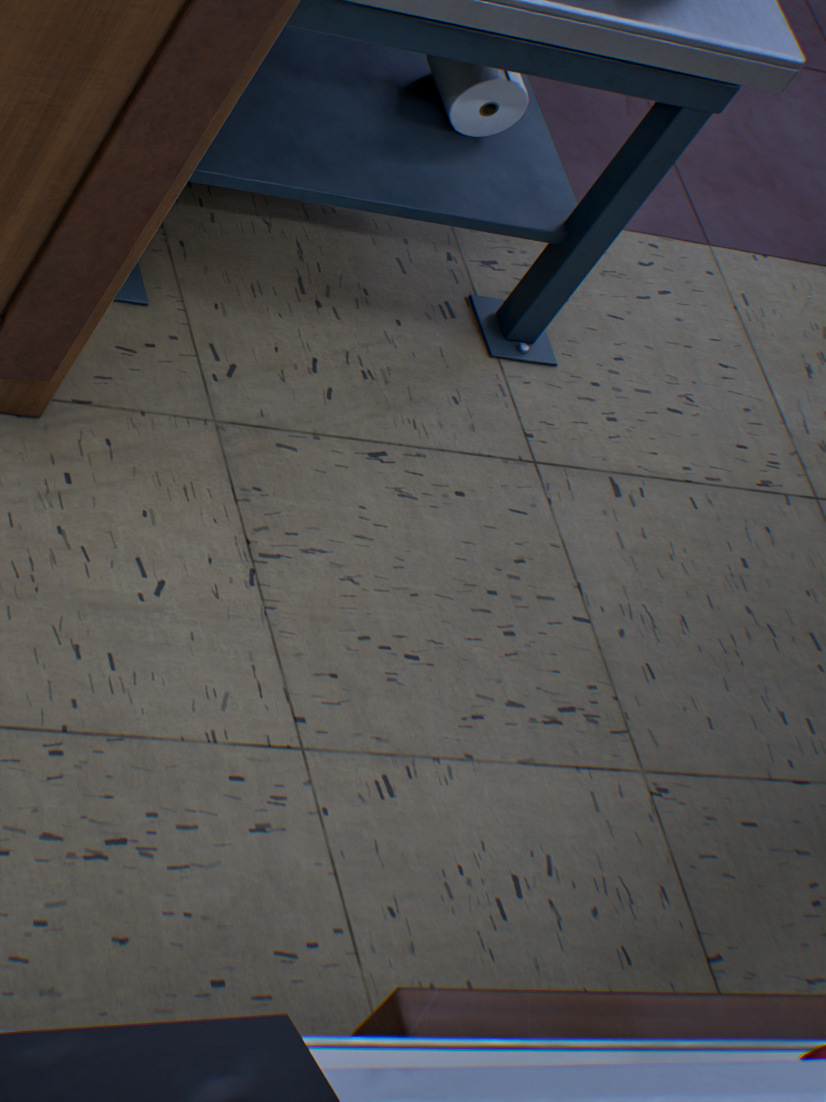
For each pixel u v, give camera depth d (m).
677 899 2.090
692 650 2.283
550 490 2.340
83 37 1.771
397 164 2.335
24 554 2.041
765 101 2.901
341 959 1.917
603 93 2.777
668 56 2.164
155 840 1.918
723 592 2.349
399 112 2.385
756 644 2.323
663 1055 0.744
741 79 2.202
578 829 2.095
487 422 2.364
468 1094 0.102
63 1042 0.107
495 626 2.203
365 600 2.160
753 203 2.763
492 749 2.112
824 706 2.308
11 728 1.929
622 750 2.171
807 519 2.464
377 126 2.358
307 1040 0.699
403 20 2.104
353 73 2.394
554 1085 0.103
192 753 1.984
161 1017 1.822
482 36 2.135
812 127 2.907
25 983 1.794
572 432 2.404
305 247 2.415
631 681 2.228
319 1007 1.882
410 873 1.995
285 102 2.325
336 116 2.343
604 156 2.704
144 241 2.006
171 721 1.995
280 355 2.308
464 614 2.197
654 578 2.323
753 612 2.348
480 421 2.361
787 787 2.223
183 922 1.881
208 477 2.176
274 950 1.898
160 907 1.881
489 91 2.367
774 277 2.693
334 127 2.332
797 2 3.069
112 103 1.827
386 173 2.320
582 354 2.482
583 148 2.698
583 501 2.349
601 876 2.072
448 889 2.001
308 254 2.410
